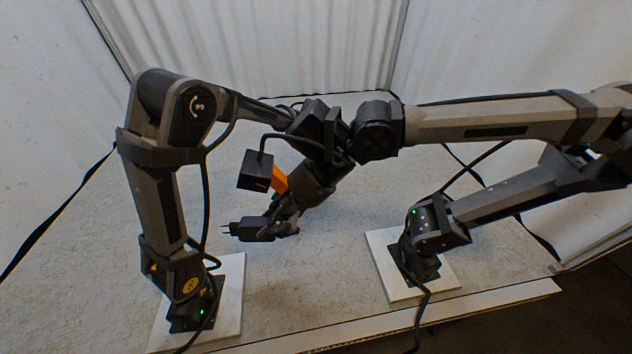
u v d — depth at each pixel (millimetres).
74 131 708
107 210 628
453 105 271
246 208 634
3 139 526
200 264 352
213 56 998
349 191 683
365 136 268
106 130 846
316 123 281
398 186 699
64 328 421
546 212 534
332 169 321
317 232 576
